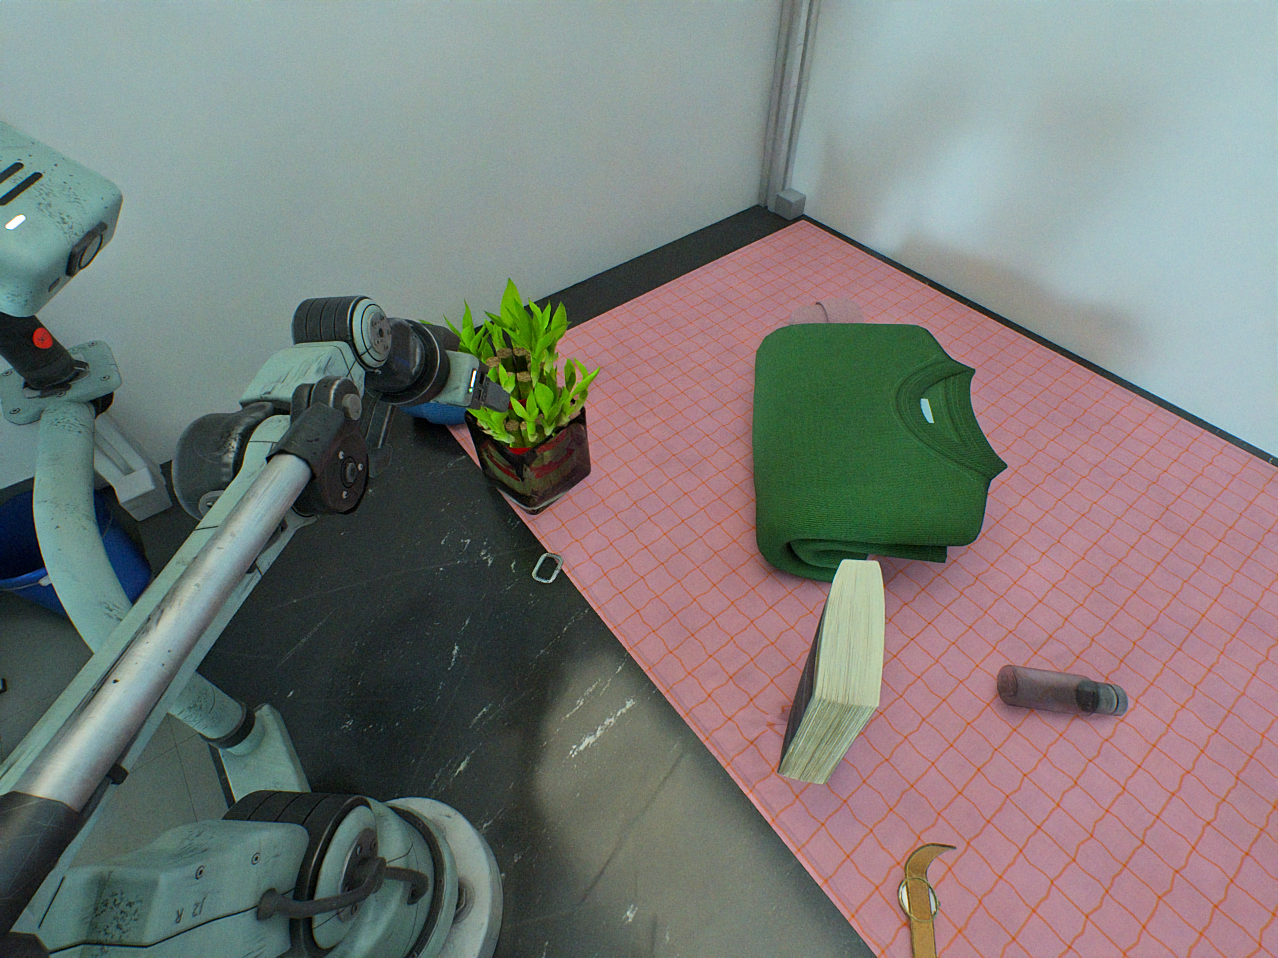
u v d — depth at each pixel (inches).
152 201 24.80
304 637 25.00
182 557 9.34
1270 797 20.97
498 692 23.48
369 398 33.87
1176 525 27.98
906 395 27.32
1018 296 36.56
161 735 57.22
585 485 29.79
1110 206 30.96
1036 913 18.99
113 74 22.11
